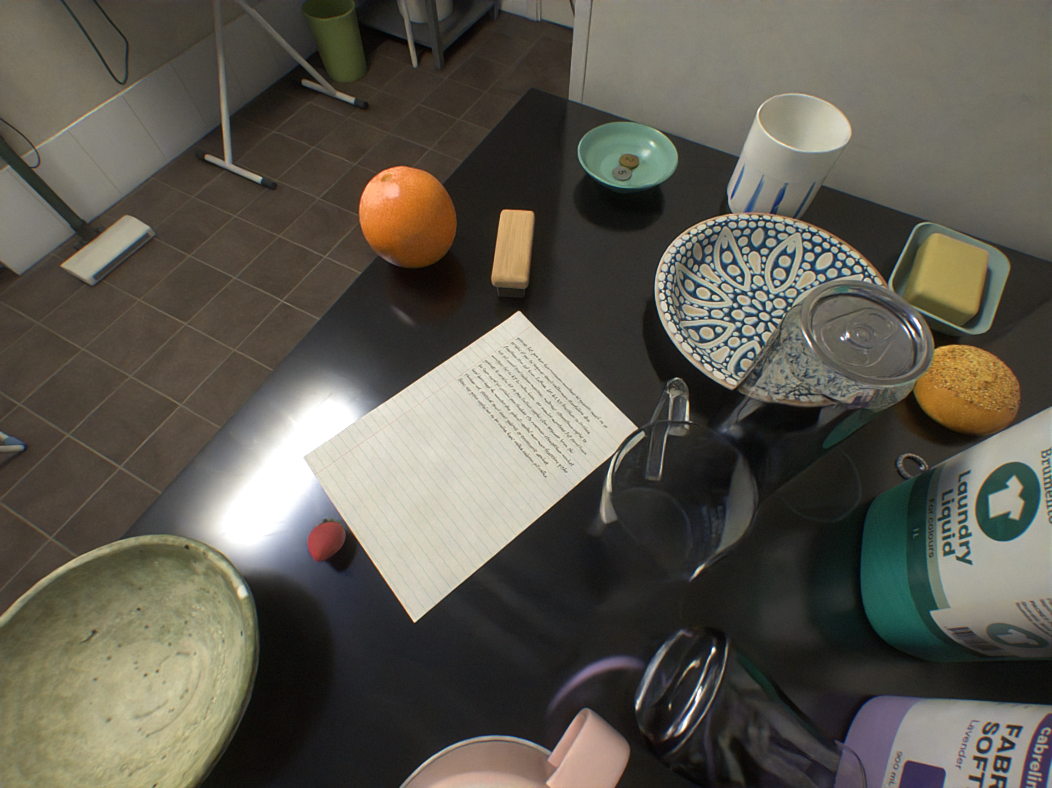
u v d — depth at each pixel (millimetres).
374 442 392
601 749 243
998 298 443
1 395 1405
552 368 426
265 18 1945
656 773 299
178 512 365
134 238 1634
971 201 506
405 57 2196
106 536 1233
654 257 487
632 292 467
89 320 1527
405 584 344
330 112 2011
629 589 346
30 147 1498
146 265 1630
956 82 441
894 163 512
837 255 457
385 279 469
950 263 451
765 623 338
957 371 393
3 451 1281
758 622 338
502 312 453
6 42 1363
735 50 501
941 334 451
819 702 317
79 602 298
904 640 312
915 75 450
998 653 266
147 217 1728
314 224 1727
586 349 437
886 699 301
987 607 248
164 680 304
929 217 536
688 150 561
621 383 422
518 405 409
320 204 1772
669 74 547
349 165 1869
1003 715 222
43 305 1549
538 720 310
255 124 1968
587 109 592
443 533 361
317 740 303
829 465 391
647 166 531
